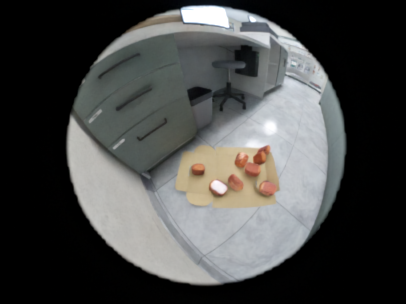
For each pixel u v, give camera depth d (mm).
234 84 1331
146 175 560
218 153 661
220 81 1300
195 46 719
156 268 90
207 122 832
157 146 489
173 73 321
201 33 269
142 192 416
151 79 280
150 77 272
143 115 346
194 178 544
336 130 340
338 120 312
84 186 97
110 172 257
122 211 191
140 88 272
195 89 777
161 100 365
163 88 337
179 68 321
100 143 266
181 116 489
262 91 1049
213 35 323
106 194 171
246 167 519
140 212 278
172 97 391
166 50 233
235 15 1305
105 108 209
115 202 189
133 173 459
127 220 181
